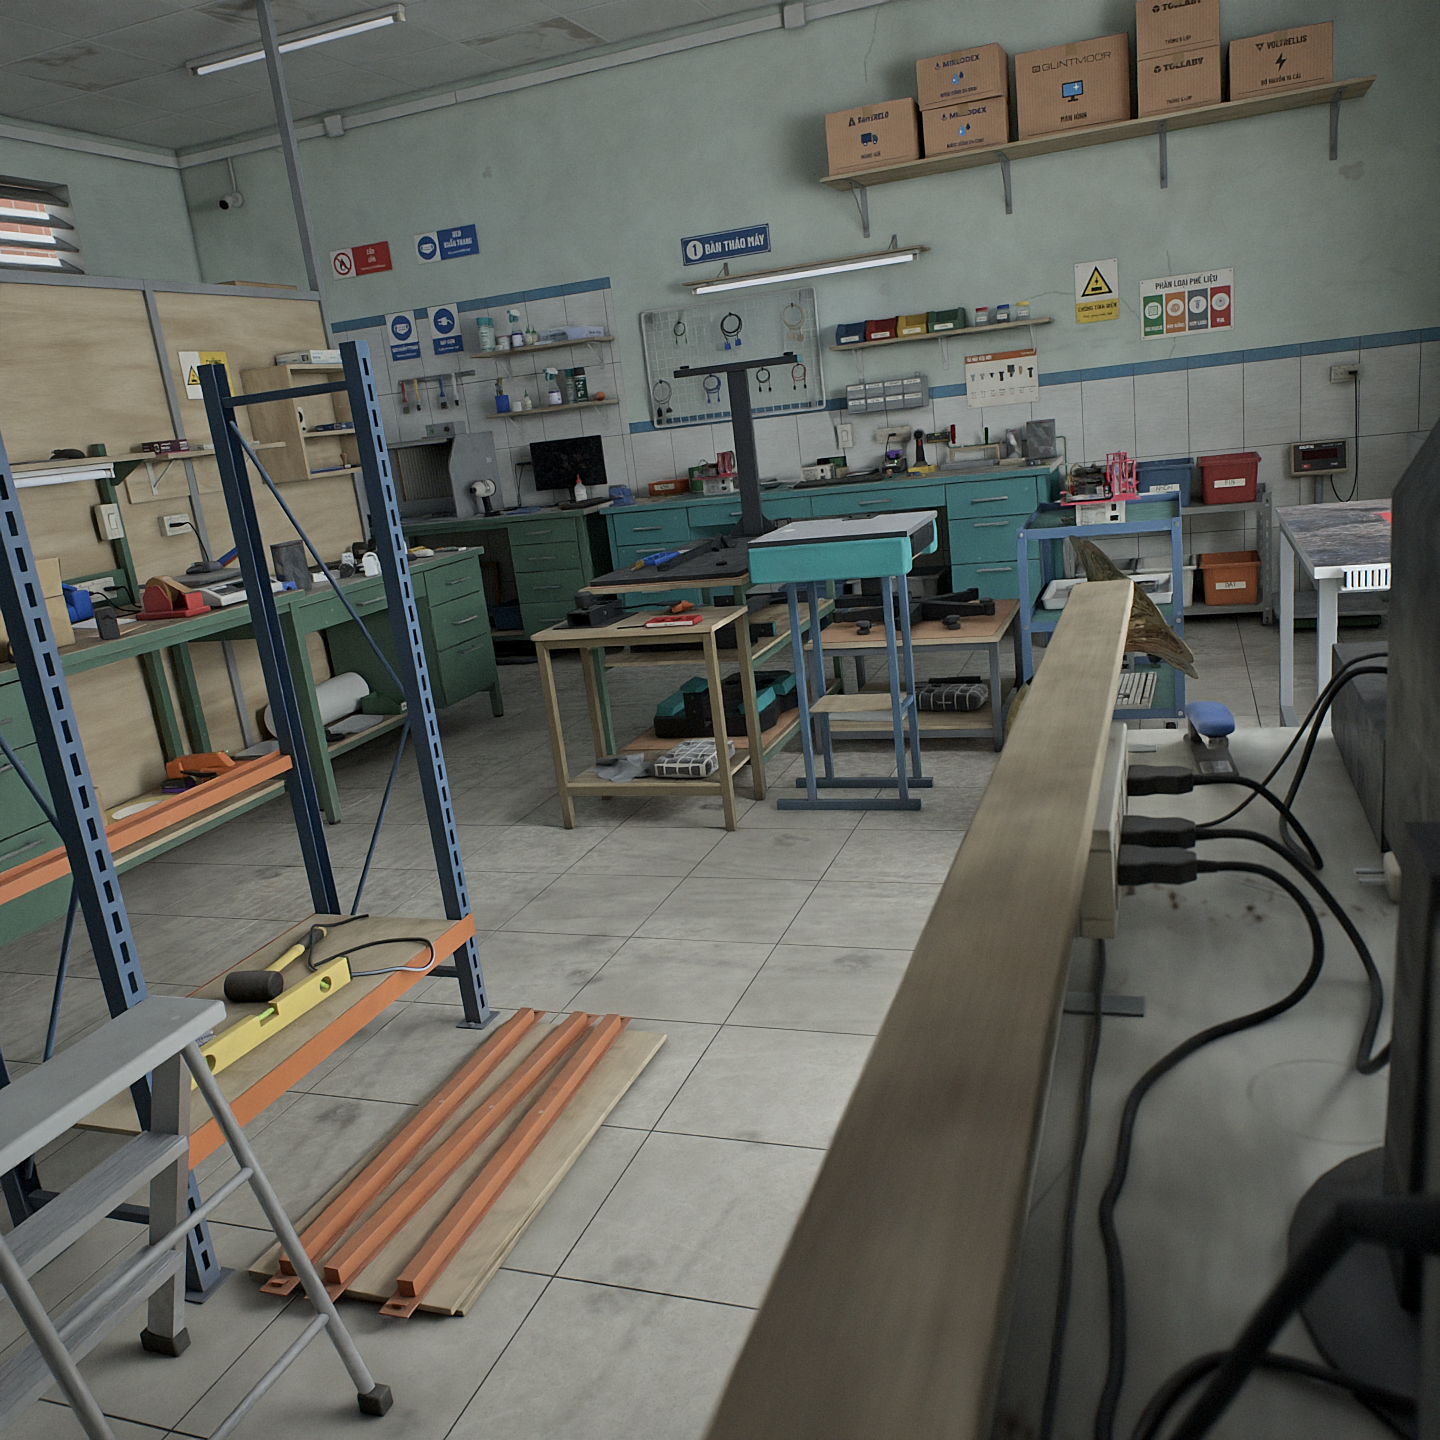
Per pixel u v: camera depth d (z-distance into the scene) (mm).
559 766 3982
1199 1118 644
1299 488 5919
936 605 4533
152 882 4013
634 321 6814
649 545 6362
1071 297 6024
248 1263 2044
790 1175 2102
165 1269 1743
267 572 2666
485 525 6727
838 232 6311
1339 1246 239
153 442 4425
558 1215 2071
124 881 4057
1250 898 892
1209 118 5481
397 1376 1756
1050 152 5859
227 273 7617
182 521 4673
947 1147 369
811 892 3292
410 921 2726
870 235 6262
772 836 3746
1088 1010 761
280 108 5288
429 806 2648
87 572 4303
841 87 6112
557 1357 1755
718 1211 2031
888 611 3672
